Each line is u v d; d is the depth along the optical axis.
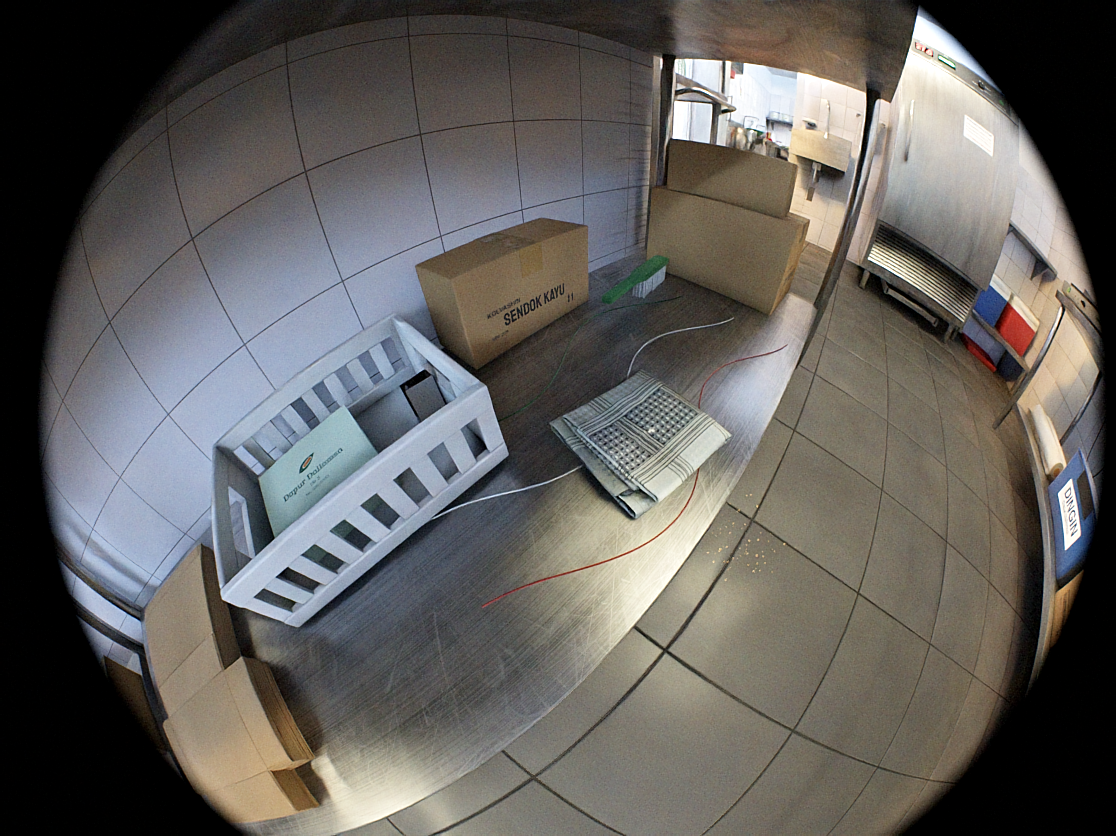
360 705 0.194
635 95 0.590
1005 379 0.825
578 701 0.362
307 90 0.184
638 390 0.455
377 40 0.191
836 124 1.119
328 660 0.221
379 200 0.392
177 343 0.221
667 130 0.650
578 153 0.611
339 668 0.218
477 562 0.317
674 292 0.700
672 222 0.673
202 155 0.119
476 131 0.428
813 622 0.395
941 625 0.277
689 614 0.446
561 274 0.565
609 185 0.741
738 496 0.586
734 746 0.276
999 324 0.725
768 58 0.323
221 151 0.143
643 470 0.361
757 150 2.670
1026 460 0.427
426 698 0.213
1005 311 0.641
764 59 0.337
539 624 0.273
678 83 0.629
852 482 0.574
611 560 0.317
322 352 0.453
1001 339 0.693
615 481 0.361
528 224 0.567
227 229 0.223
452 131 0.399
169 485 0.253
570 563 0.316
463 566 0.313
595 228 0.801
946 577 0.347
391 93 0.281
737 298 0.672
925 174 0.598
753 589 0.459
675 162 0.565
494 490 0.377
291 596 0.217
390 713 0.195
